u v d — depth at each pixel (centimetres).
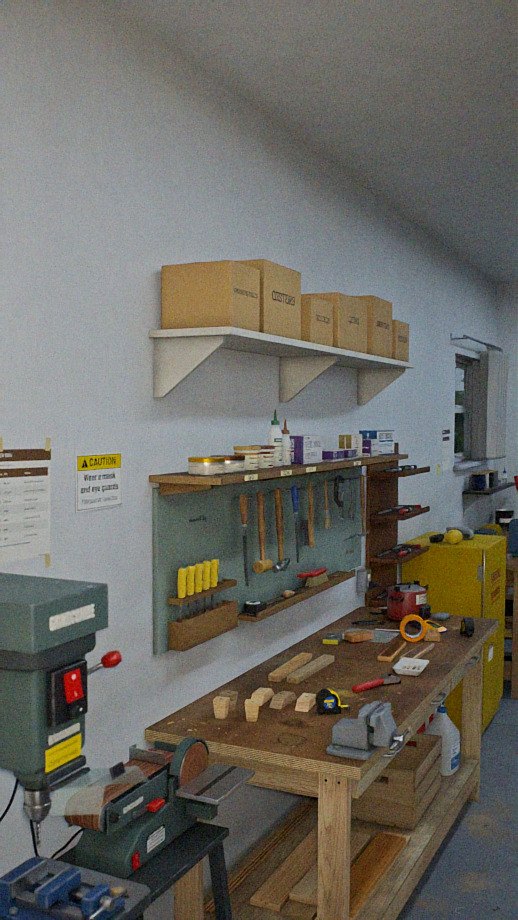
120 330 257.2
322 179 394.3
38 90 221.4
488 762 471.5
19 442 219.3
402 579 510.9
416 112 334.3
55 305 230.4
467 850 373.5
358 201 437.5
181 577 279.7
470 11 248.3
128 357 261.2
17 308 217.3
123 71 254.5
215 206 306.4
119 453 257.8
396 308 497.7
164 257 277.6
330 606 415.5
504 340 756.4
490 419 680.6
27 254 220.0
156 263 273.5
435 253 571.7
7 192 212.7
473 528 693.0
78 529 241.6
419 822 354.5
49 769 154.7
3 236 211.9
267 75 298.5
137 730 270.0
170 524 280.8
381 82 304.1
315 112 335.4
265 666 343.1
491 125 348.1
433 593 503.4
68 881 160.8
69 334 236.0
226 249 314.5
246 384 331.3
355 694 308.2
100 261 247.5
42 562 228.2
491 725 529.3
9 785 218.1
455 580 497.6
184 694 295.2
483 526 712.6
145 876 217.9
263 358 343.9
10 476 216.5
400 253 502.5
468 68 290.4
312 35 266.1
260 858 324.1
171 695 287.7
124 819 217.6
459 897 335.7
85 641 160.0
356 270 436.9
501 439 701.0
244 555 317.5
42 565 228.3
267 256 345.0
